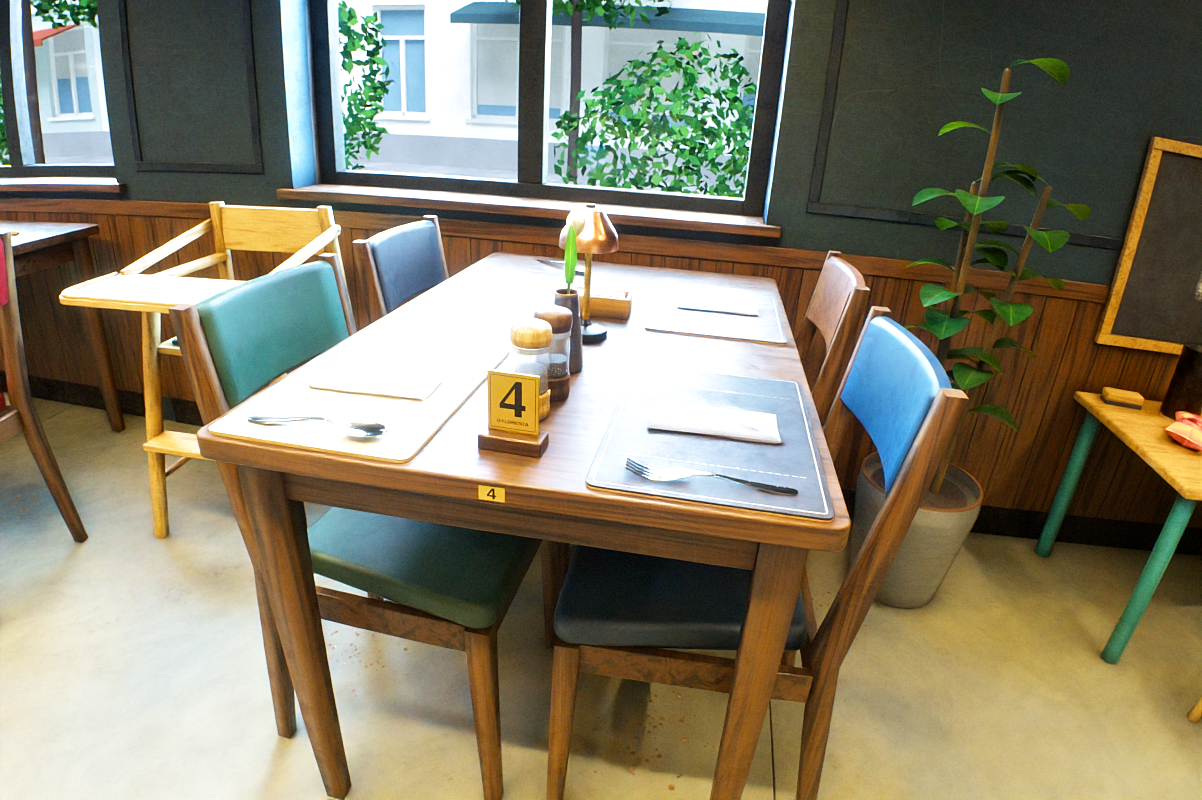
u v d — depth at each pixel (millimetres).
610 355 1098
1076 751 1228
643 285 1559
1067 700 1357
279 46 1746
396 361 1001
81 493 1849
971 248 1373
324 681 984
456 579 983
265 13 1715
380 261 1377
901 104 1569
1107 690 1380
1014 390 1791
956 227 1652
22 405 1465
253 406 827
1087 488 1865
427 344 1078
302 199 1881
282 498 827
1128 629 1414
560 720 995
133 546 1654
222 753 1133
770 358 1132
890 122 1589
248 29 1733
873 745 1255
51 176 2185
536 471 734
